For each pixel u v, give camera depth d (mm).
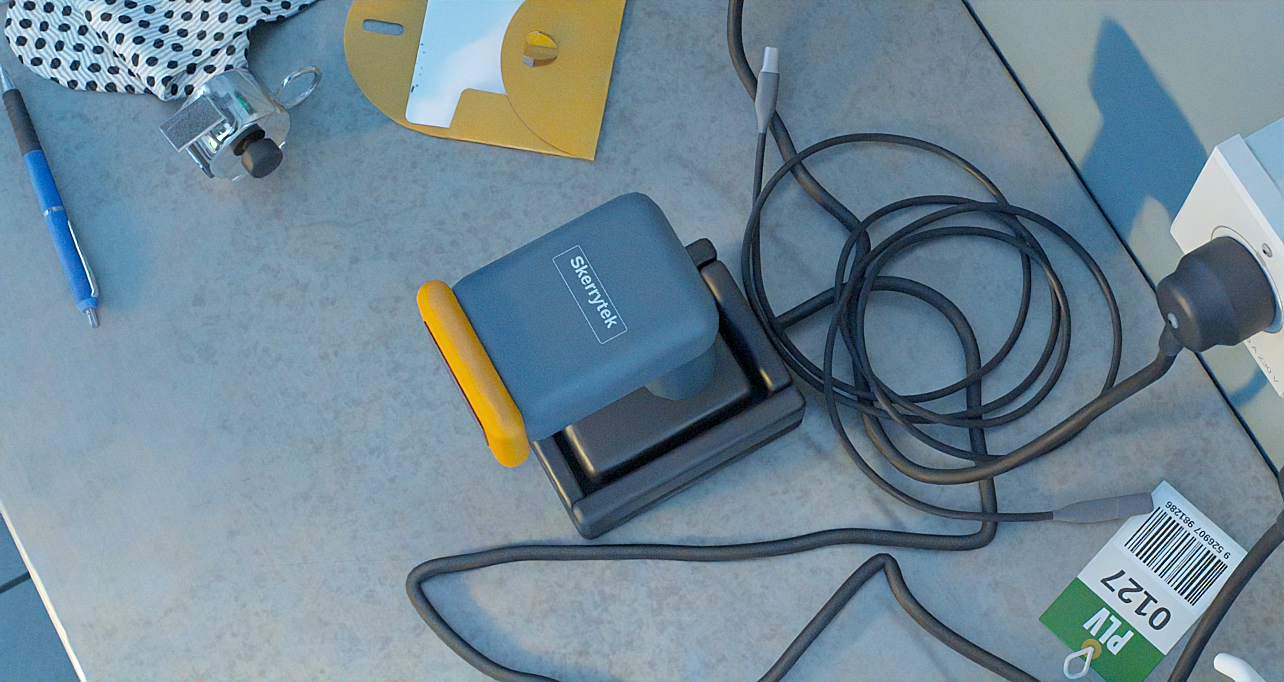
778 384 977
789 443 1004
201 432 1008
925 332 1019
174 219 1040
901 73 1059
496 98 1053
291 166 1047
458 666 974
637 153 1048
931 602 981
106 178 1047
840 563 986
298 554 990
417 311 1025
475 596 984
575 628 979
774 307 1024
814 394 1011
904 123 1051
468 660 969
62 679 1880
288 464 1003
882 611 980
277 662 975
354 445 1005
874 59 1061
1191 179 931
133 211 1041
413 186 1044
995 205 1028
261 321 1024
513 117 1051
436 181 1044
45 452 1006
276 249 1035
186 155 1050
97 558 990
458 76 1059
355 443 1006
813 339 1019
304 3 1070
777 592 983
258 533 993
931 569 985
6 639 1891
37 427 1009
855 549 988
